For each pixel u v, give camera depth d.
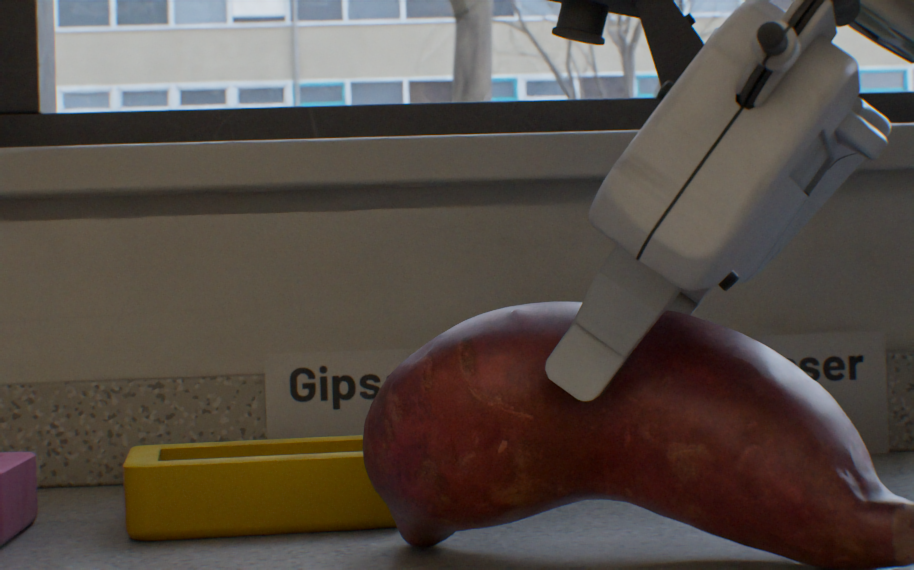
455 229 0.826
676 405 0.491
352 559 0.540
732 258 0.454
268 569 0.525
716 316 0.835
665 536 0.567
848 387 0.820
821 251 0.840
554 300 0.829
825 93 0.420
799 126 0.418
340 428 0.800
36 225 0.810
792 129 0.418
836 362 0.819
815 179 0.582
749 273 0.564
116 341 0.812
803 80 0.420
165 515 0.595
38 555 0.571
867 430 0.820
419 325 0.824
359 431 0.801
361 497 0.606
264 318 0.818
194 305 0.815
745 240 0.454
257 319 0.817
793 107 0.419
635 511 0.635
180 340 0.814
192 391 0.796
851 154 0.578
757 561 0.508
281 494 0.602
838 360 0.820
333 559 0.541
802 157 0.481
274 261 0.819
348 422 0.800
